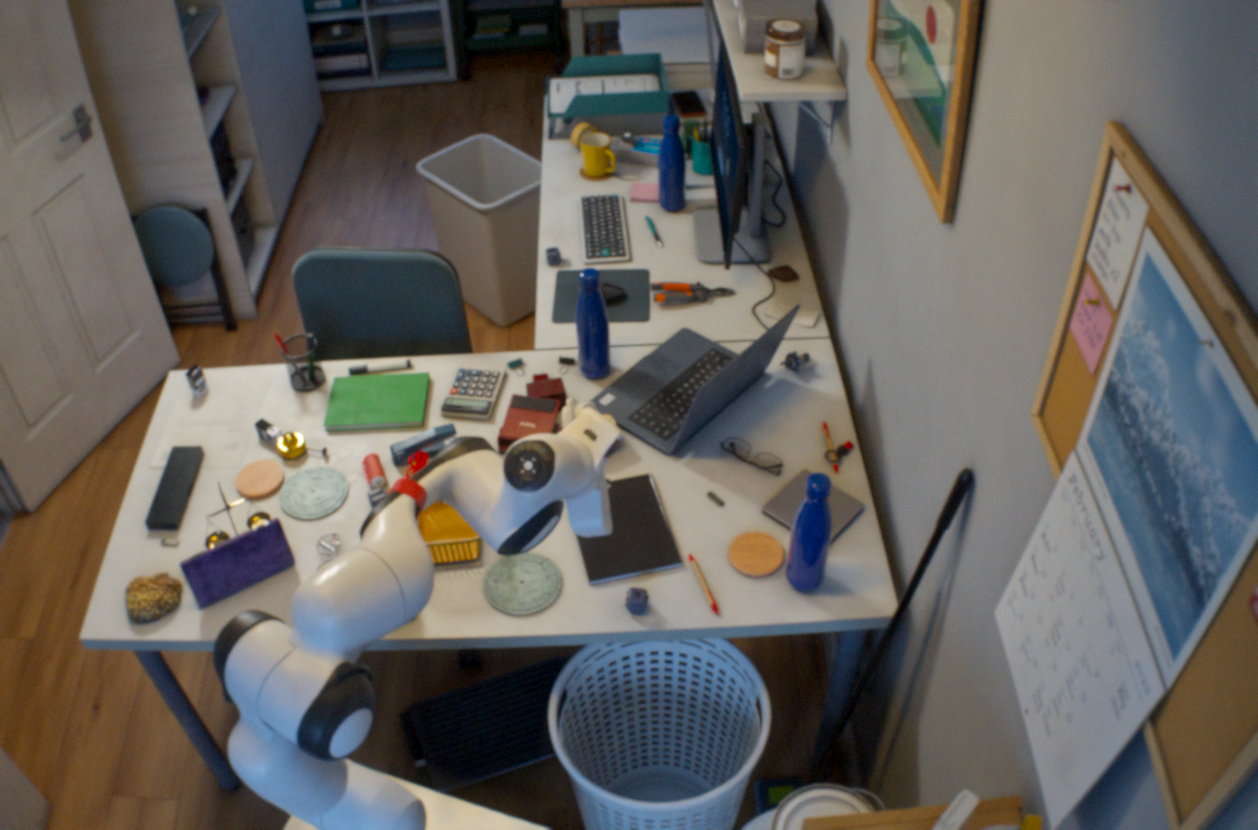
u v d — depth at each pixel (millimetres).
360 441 2226
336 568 1240
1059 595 1136
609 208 2770
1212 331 805
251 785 1236
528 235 3454
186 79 3075
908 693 1908
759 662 2666
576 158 2983
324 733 1163
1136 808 967
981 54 1348
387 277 2379
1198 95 802
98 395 3252
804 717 2546
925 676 1794
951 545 1636
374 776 1462
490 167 3639
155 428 2281
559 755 1897
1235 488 777
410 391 2301
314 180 4380
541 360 2381
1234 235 774
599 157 2853
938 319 1655
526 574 1958
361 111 4795
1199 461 839
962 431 1562
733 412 2242
